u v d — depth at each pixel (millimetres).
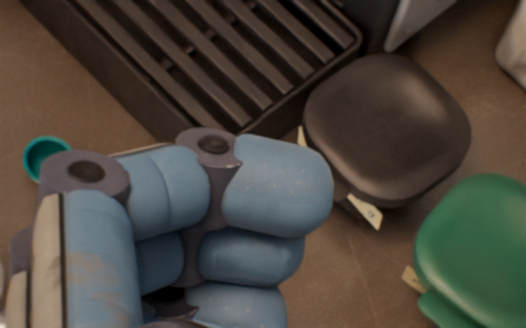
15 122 763
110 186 166
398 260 746
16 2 807
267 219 182
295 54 745
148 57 732
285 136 780
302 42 751
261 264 192
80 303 143
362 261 743
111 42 796
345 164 684
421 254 663
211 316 195
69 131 765
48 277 148
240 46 743
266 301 197
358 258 744
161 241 187
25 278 173
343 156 687
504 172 785
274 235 191
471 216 681
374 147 696
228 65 735
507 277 665
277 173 180
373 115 706
